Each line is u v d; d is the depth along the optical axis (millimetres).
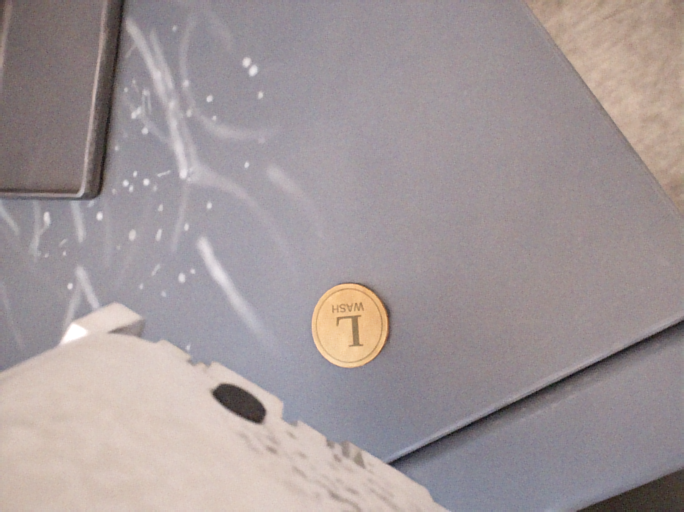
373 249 172
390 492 57
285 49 193
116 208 221
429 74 169
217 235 198
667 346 136
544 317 148
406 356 164
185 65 212
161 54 218
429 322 162
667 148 835
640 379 138
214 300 196
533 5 940
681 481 627
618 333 141
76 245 229
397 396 164
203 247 200
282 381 181
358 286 170
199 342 197
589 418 142
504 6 161
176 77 213
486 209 158
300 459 50
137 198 216
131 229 216
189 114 209
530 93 155
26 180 240
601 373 142
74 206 231
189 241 203
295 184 186
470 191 160
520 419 149
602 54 886
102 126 222
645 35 862
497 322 154
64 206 234
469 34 165
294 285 182
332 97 183
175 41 215
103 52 220
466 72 164
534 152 154
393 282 168
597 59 889
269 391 183
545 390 149
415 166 168
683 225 137
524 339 150
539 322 149
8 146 247
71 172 228
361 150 177
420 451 162
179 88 212
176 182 209
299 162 186
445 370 159
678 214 138
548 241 150
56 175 232
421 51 171
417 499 61
